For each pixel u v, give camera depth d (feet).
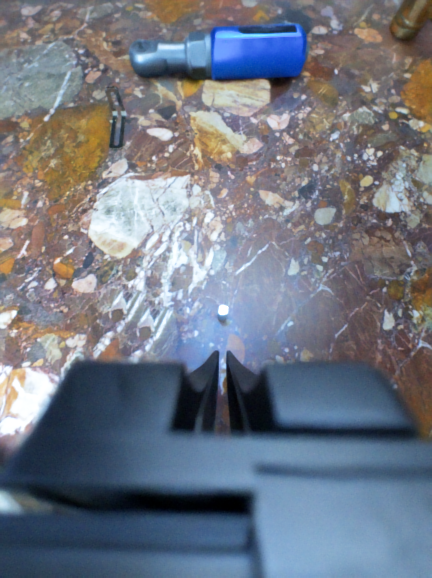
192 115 0.875
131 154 0.796
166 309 0.609
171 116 0.869
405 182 0.789
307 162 0.808
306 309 0.620
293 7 1.184
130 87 0.921
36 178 0.748
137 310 0.606
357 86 0.968
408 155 0.835
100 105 0.879
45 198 0.721
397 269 0.671
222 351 0.576
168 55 0.852
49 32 1.040
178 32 1.070
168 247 0.674
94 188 0.740
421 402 0.548
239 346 0.581
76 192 0.733
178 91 0.921
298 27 0.832
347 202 0.751
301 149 0.829
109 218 0.702
